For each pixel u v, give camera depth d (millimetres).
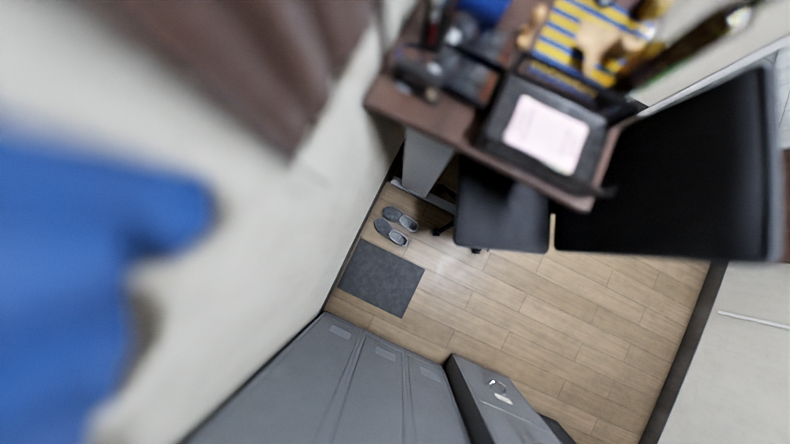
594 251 551
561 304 1161
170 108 150
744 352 937
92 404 135
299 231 458
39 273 70
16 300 67
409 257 1157
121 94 122
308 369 664
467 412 787
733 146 317
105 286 93
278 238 388
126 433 235
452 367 1057
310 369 668
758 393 852
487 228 697
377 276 1145
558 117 437
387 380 795
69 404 124
